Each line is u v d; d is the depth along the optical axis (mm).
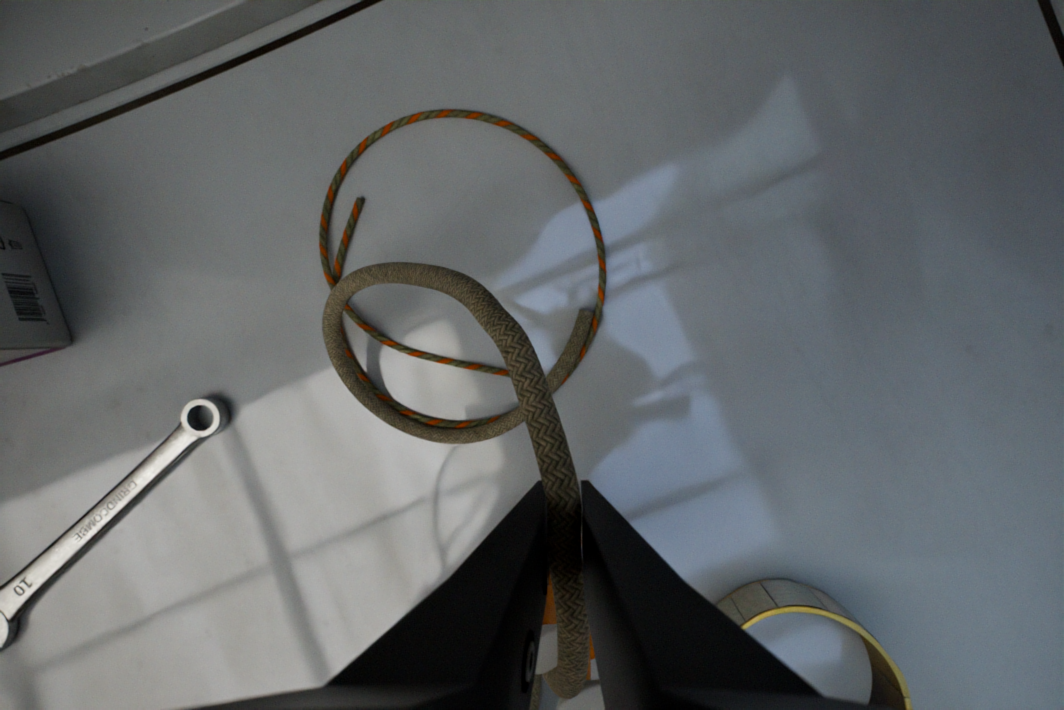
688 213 253
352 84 260
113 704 272
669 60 252
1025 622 249
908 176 247
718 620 77
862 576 252
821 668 254
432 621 77
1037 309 246
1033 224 245
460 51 257
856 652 253
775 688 66
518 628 88
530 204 257
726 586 255
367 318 262
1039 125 244
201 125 265
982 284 247
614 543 96
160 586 270
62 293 270
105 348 269
